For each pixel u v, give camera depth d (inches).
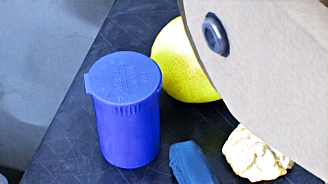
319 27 7.19
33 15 55.41
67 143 30.40
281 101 8.08
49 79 59.20
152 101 27.86
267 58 8.01
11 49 58.27
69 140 30.48
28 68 59.08
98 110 28.16
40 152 30.19
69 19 54.68
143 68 28.13
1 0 55.35
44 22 55.54
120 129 28.21
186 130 30.58
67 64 57.62
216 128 30.60
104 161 29.87
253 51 8.21
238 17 8.22
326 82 7.22
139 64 28.27
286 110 8.06
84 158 29.97
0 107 62.96
